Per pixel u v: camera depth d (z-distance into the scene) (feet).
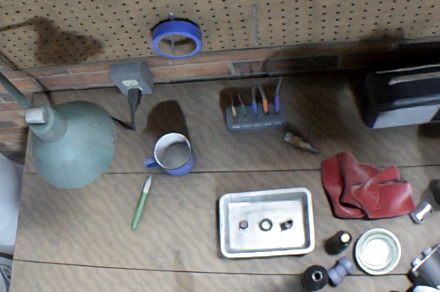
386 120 3.067
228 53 3.377
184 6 2.935
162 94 4.175
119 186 4.078
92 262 3.961
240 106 3.679
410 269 2.890
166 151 3.988
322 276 2.702
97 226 4.046
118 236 3.940
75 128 2.584
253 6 2.800
